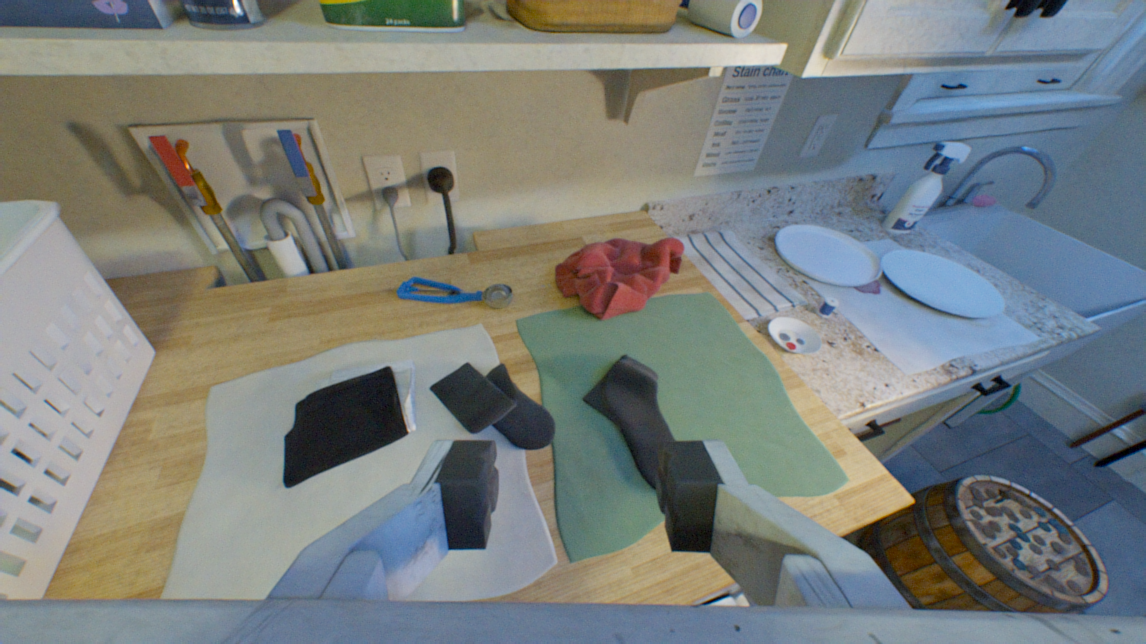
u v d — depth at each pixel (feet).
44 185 2.140
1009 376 3.500
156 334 2.243
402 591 0.254
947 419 6.169
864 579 0.194
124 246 2.451
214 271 2.666
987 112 4.053
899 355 2.862
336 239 2.724
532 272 2.855
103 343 1.815
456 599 1.466
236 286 2.556
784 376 2.324
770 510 0.238
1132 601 4.578
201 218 2.466
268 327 2.332
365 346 2.273
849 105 3.588
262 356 2.183
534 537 1.631
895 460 5.614
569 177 3.137
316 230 2.744
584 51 1.640
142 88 2.010
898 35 1.933
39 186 2.136
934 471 5.536
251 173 2.391
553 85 2.636
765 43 1.882
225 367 2.118
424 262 2.855
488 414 1.904
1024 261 5.037
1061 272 4.769
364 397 1.941
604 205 3.433
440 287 2.632
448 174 2.722
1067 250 4.703
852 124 3.755
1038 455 5.829
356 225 2.833
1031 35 2.219
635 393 2.094
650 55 1.739
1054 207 5.825
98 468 1.699
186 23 1.406
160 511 1.615
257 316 2.387
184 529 1.574
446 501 0.275
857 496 1.846
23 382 1.583
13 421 1.386
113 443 1.795
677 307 2.689
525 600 1.481
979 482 3.835
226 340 2.245
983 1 2.005
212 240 2.571
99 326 1.828
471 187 2.924
